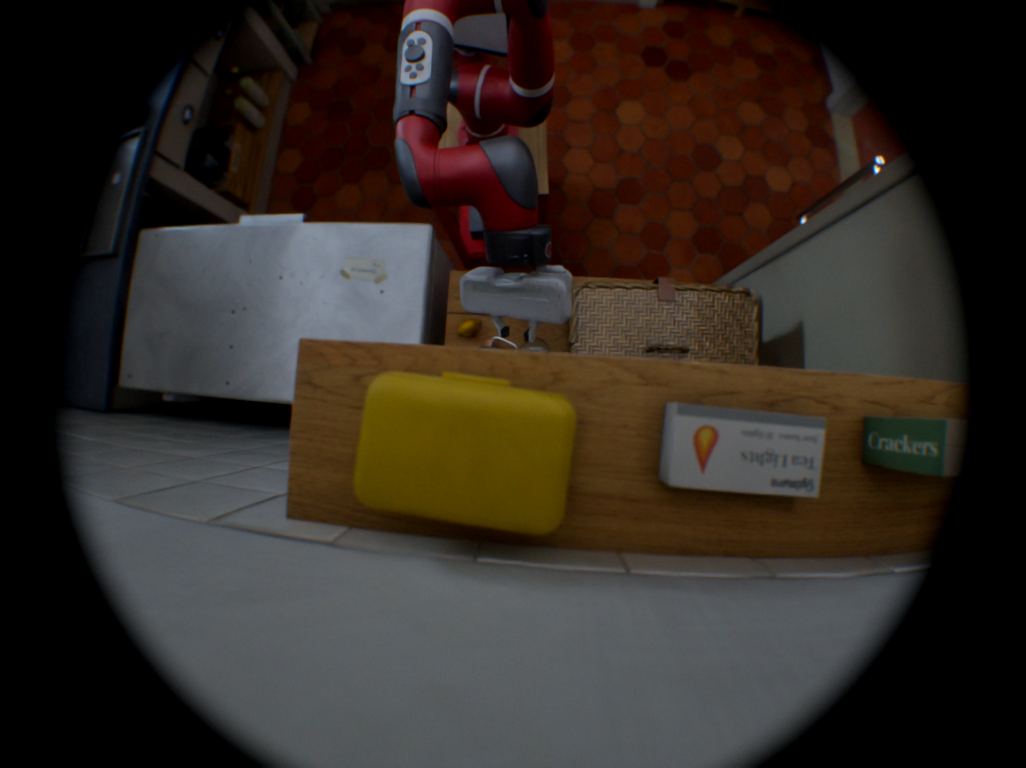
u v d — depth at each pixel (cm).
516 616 29.8
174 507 44.0
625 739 17.8
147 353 124.2
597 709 20.0
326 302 120.9
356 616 27.7
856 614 29.1
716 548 42.9
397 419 38.1
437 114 58.7
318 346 46.7
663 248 200.6
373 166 212.2
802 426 39.5
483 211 59.1
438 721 18.5
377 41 216.9
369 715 18.3
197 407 173.8
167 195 152.6
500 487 37.2
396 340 119.0
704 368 44.0
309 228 122.6
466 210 192.2
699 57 204.9
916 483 41.6
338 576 33.7
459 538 44.6
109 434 84.9
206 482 57.7
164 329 124.2
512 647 25.7
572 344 99.3
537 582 36.0
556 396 38.0
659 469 43.5
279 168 215.8
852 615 29.0
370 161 212.5
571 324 99.6
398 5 217.8
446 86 60.4
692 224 200.4
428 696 20.3
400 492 37.8
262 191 209.4
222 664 20.0
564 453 37.2
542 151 133.2
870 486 42.0
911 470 34.6
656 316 98.4
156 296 125.1
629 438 44.1
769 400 43.4
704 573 38.4
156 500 45.4
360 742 16.4
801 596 33.5
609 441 44.2
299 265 122.1
